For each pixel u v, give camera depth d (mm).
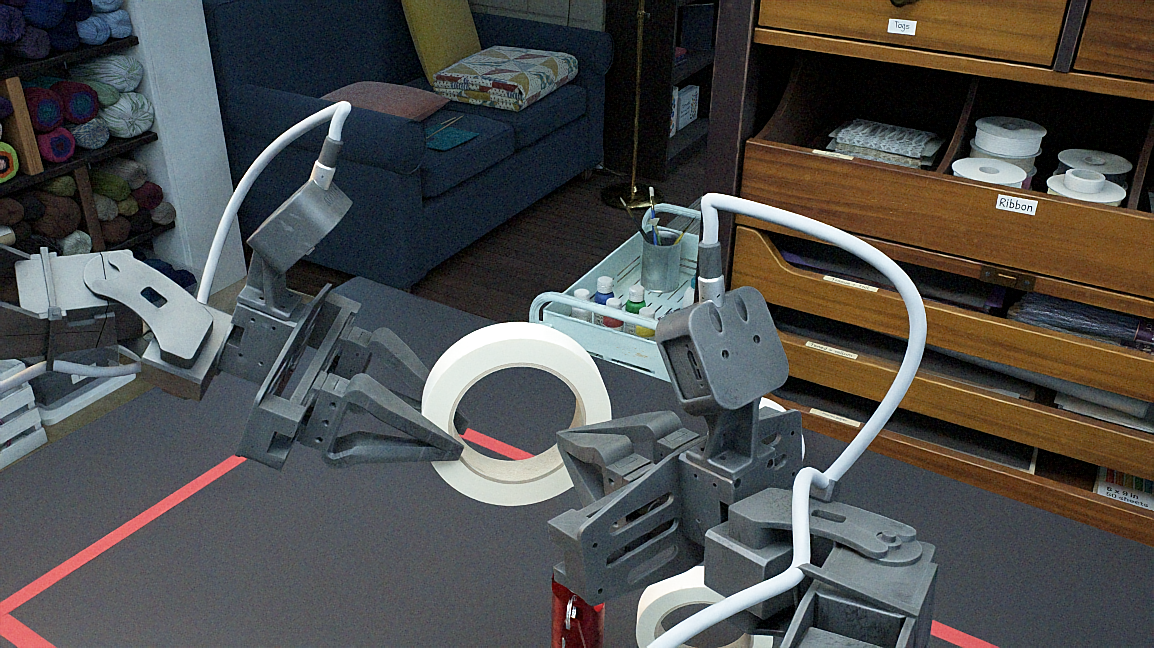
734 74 1242
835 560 399
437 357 1308
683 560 488
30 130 2588
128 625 906
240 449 520
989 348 1244
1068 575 979
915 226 1224
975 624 922
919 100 1606
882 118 1627
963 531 1032
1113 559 1000
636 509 458
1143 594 959
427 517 1038
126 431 1158
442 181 3156
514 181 3581
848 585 371
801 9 1179
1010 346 1230
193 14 2908
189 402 1211
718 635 906
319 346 645
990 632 914
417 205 3079
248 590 945
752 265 1359
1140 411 1254
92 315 547
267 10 3195
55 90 2676
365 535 1013
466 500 1062
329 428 554
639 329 1669
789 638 358
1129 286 1132
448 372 573
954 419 1309
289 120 3043
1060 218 1137
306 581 956
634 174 3947
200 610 923
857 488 1089
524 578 964
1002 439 1406
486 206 3460
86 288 543
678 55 4101
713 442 445
